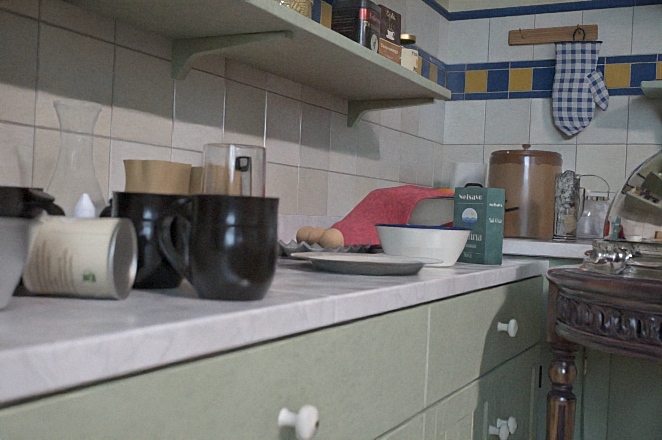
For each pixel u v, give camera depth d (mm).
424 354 1080
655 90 2178
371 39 1570
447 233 1316
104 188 1203
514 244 1847
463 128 2592
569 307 1226
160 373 570
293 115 1713
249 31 1249
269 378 709
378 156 2140
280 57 1449
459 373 1231
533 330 1706
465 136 2589
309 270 1140
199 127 1411
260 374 695
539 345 1771
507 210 1989
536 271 1661
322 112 1834
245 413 675
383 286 936
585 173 2409
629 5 2351
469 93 2585
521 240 1910
